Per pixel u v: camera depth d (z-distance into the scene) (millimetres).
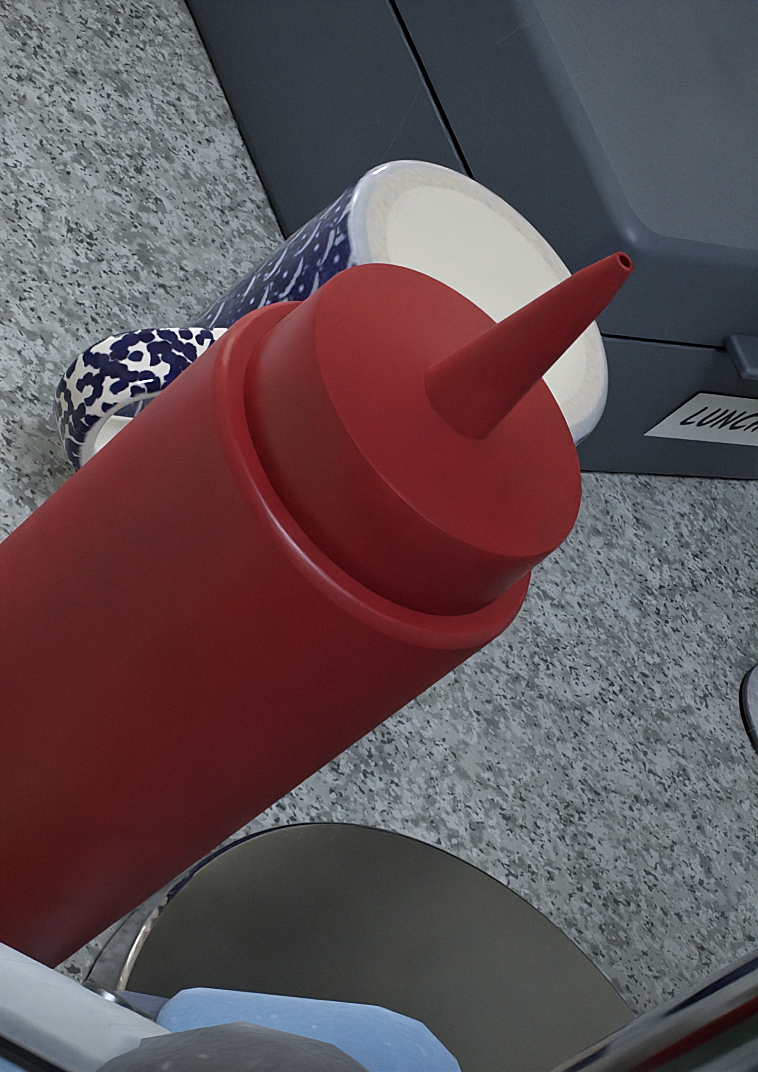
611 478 703
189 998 140
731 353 647
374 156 639
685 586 700
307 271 525
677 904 627
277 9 662
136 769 367
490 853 592
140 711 360
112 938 503
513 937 556
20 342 578
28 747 372
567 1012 555
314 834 532
